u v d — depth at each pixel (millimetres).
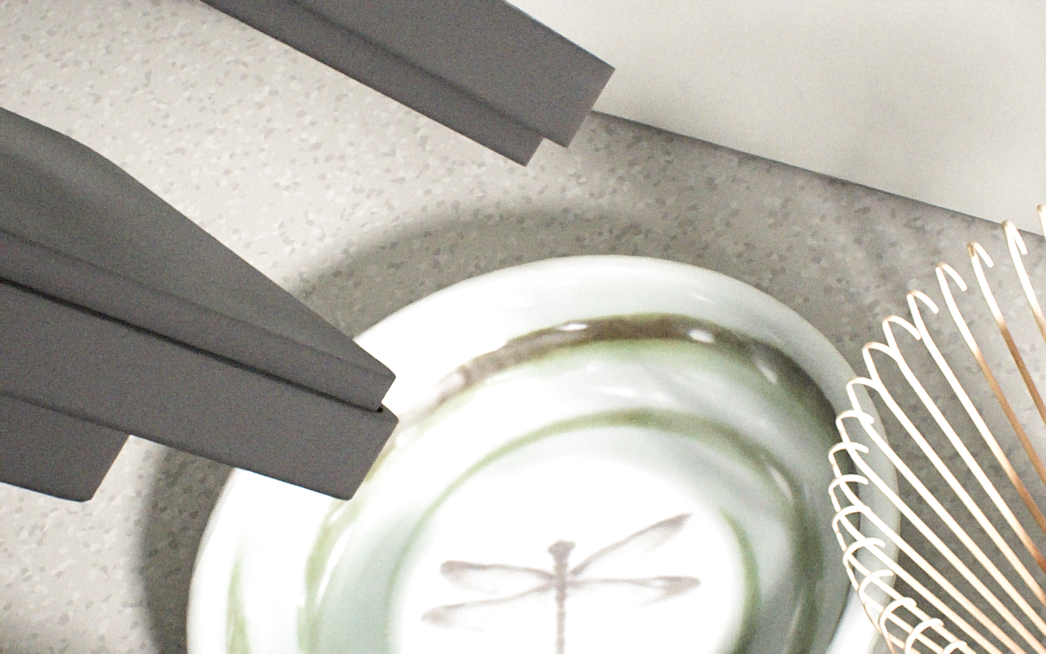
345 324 454
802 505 396
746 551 397
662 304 412
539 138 161
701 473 407
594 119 463
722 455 407
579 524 409
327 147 477
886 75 409
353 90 483
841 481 284
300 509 416
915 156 422
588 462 415
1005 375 412
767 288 434
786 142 438
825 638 377
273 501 414
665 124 453
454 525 416
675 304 411
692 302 409
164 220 169
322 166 475
